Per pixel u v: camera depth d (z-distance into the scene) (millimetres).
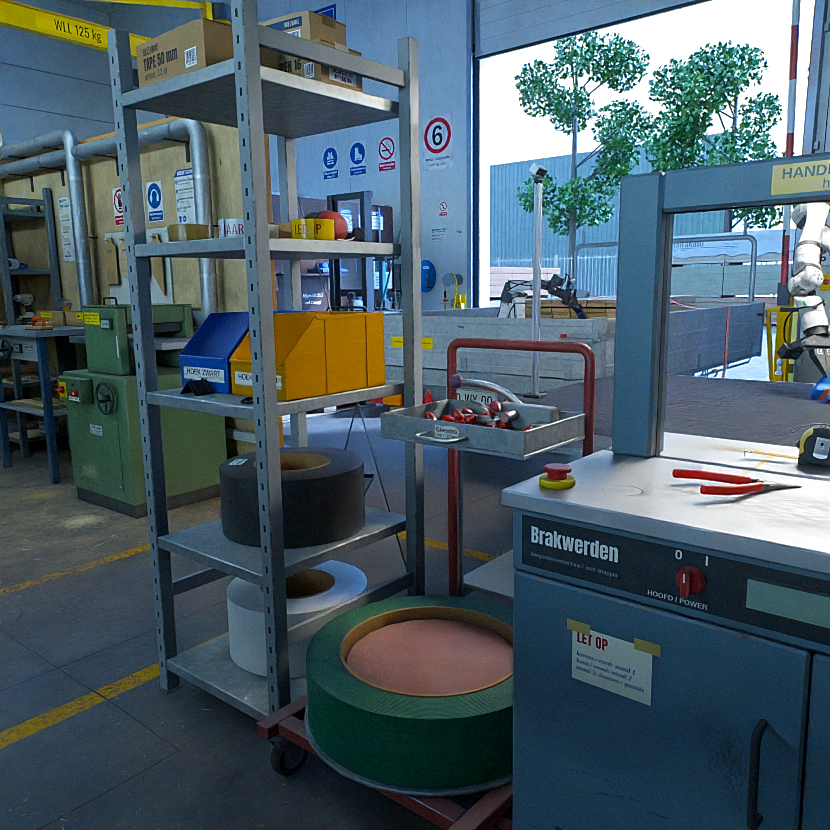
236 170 3828
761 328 5351
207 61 1650
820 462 1329
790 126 6068
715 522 1035
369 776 1470
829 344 2372
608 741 1176
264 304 1633
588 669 1179
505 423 1755
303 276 7842
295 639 1822
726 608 1024
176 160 4143
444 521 3595
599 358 3462
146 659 2313
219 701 2072
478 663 1668
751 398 2422
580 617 1176
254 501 1920
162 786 1729
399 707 1457
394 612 1874
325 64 1720
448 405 1977
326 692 1518
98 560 3157
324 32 1835
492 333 3827
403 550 3212
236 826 1598
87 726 1970
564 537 1173
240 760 1816
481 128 8358
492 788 1452
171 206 4237
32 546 3347
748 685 1021
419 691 1558
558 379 3620
